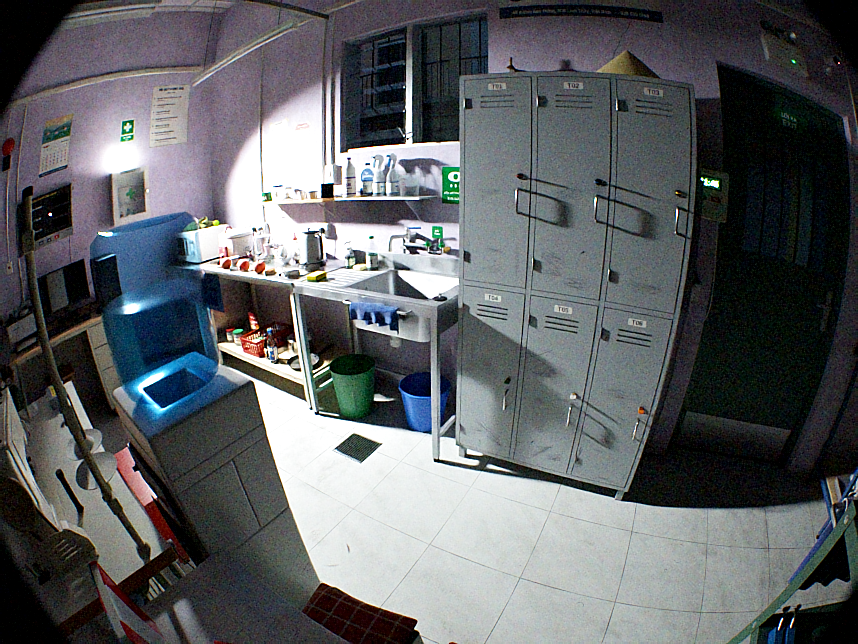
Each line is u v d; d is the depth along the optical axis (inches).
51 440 27.92
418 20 67.78
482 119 53.14
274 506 35.78
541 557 53.72
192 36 86.22
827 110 32.48
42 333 13.21
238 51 67.60
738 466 66.11
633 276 50.68
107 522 21.15
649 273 49.38
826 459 50.78
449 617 44.07
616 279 52.07
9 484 10.02
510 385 66.42
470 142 55.36
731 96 47.25
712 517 54.82
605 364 56.93
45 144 50.90
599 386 58.53
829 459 50.17
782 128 43.23
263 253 100.78
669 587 43.30
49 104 44.77
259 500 33.80
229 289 115.17
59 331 62.25
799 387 56.39
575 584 47.89
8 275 49.98
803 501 48.81
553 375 61.88
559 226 53.61
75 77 49.84
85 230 77.71
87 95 59.07
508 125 51.71
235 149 106.98
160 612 16.35
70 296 71.70
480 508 64.80
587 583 47.71
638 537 54.71
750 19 33.08
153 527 22.79
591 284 54.15
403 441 83.20
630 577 47.19
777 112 42.42
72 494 20.08
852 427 44.96
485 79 50.46
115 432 74.72
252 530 33.02
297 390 102.10
